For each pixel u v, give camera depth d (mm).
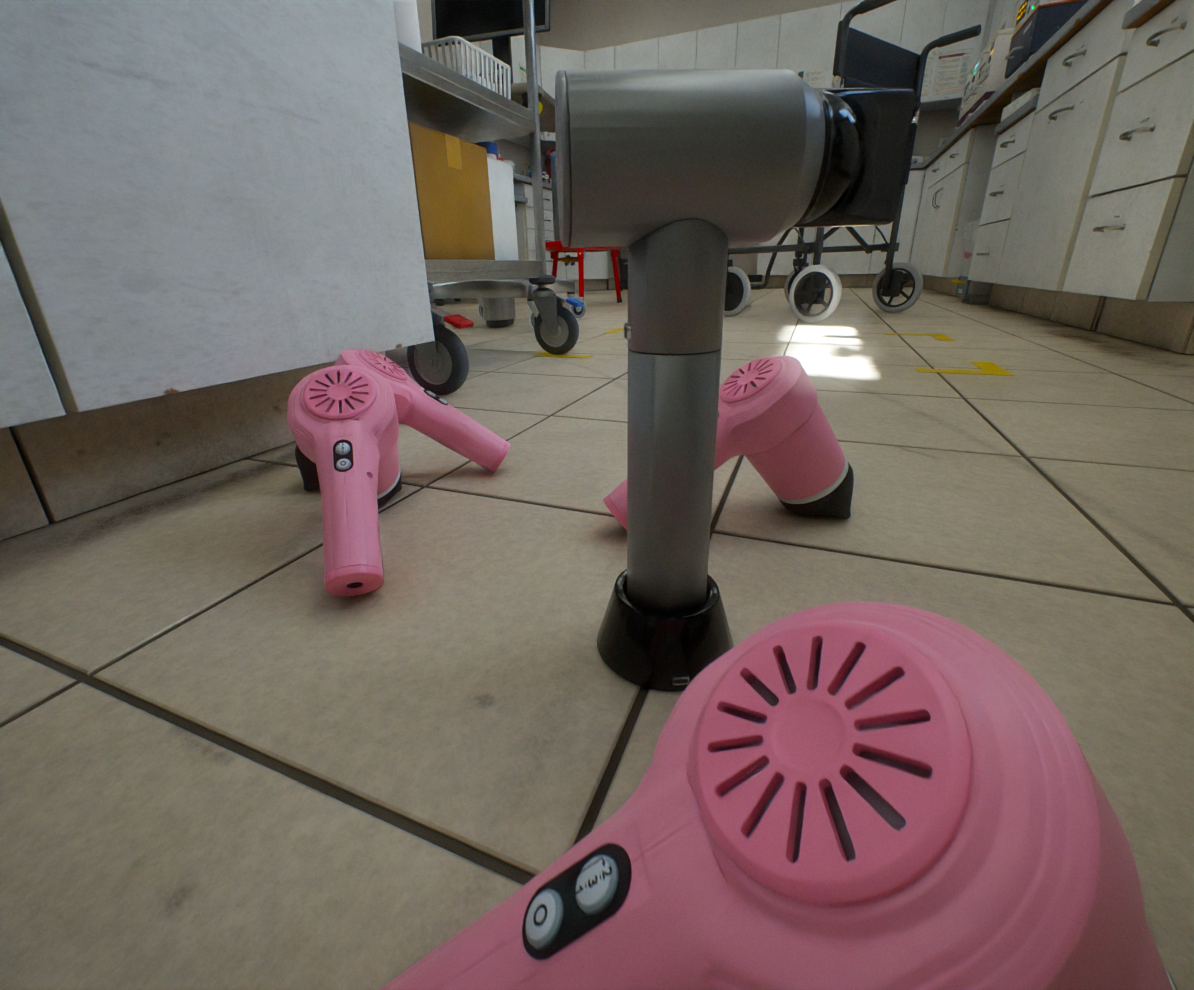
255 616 352
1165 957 170
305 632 335
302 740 257
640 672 283
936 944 75
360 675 297
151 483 562
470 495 533
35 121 374
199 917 187
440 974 118
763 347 1432
